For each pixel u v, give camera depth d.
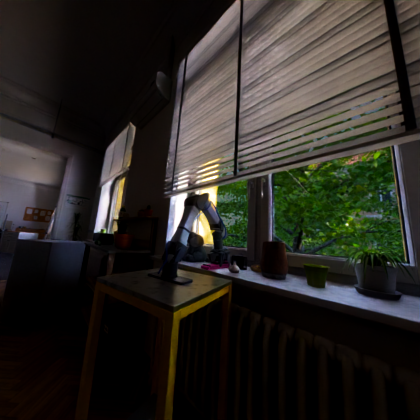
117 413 0.867
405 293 0.633
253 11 1.084
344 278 0.764
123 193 3.084
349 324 0.561
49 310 1.606
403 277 0.630
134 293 0.488
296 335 0.573
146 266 1.596
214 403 0.712
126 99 3.004
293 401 0.593
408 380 0.396
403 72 0.521
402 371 0.411
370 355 0.464
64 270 1.742
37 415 0.823
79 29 2.051
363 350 0.528
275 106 0.866
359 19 0.637
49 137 3.310
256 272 0.901
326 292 0.589
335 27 0.690
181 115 1.486
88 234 3.627
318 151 0.677
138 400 0.947
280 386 0.549
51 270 1.614
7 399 0.887
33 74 2.695
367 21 0.636
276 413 0.621
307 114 0.742
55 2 1.811
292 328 0.598
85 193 3.698
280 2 0.918
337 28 0.694
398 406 0.461
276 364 0.649
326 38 0.731
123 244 1.401
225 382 0.631
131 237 1.439
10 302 1.576
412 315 0.419
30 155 5.770
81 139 3.708
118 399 0.943
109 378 1.078
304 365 0.519
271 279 0.748
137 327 1.508
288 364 0.584
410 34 0.538
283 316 0.705
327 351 0.506
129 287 0.523
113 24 1.983
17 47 2.295
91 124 3.796
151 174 1.865
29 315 1.512
